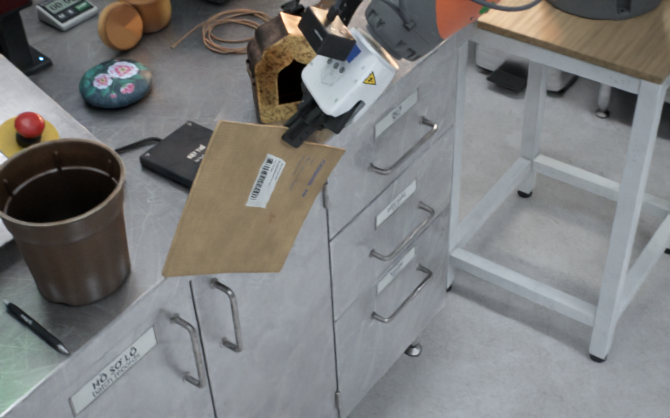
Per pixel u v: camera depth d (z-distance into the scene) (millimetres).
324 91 1330
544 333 2416
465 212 2745
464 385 2309
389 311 2036
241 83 1643
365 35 1336
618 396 2271
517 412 2248
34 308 1286
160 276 1321
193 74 1667
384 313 2019
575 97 3120
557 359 2356
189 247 1326
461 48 2055
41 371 1209
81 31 1779
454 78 1870
